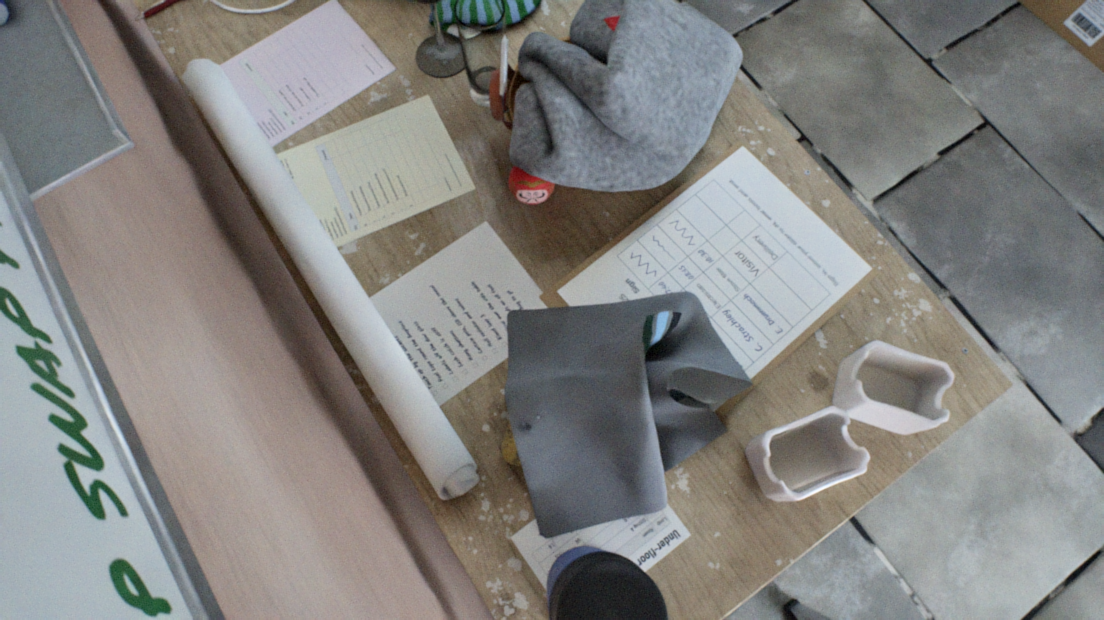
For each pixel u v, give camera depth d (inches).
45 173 10.92
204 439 13.54
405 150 31.24
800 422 24.79
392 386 25.83
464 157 31.21
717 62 28.46
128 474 8.84
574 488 26.09
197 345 16.71
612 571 15.69
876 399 27.50
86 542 7.21
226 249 27.84
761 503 26.32
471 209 30.34
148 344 13.70
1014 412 59.60
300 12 33.87
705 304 28.79
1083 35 71.55
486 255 29.57
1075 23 71.49
